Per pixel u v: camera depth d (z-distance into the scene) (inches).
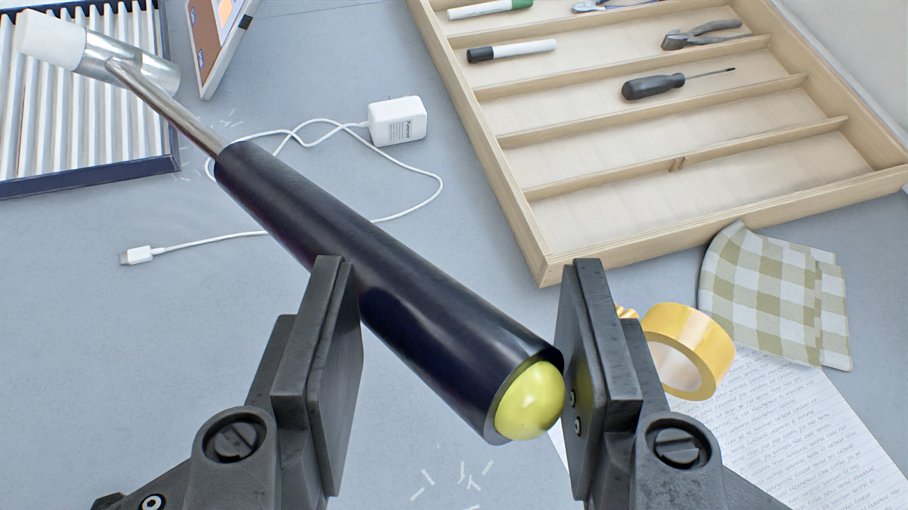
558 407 4.44
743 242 27.64
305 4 34.85
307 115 30.27
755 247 27.76
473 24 34.73
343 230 5.74
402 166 28.93
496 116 30.95
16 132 27.79
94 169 26.24
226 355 23.31
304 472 3.82
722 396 23.97
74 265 24.84
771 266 27.34
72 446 21.12
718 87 33.50
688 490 3.30
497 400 4.32
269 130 29.55
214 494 3.28
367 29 34.11
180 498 3.50
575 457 4.41
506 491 21.44
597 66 32.26
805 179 30.31
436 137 30.16
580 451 4.23
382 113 28.26
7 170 26.13
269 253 25.86
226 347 23.48
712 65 34.46
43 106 28.11
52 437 21.22
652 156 30.32
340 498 20.89
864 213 29.69
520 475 21.77
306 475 3.87
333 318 4.38
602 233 27.53
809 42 33.85
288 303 24.68
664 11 36.24
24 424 21.38
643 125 31.45
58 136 27.24
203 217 26.57
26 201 26.30
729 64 34.63
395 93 31.58
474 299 4.93
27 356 22.68
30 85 28.76
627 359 3.97
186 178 27.63
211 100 30.31
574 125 30.05
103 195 26.78
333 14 34.57
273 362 4.39
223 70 28.72
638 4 36.23
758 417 23.62
